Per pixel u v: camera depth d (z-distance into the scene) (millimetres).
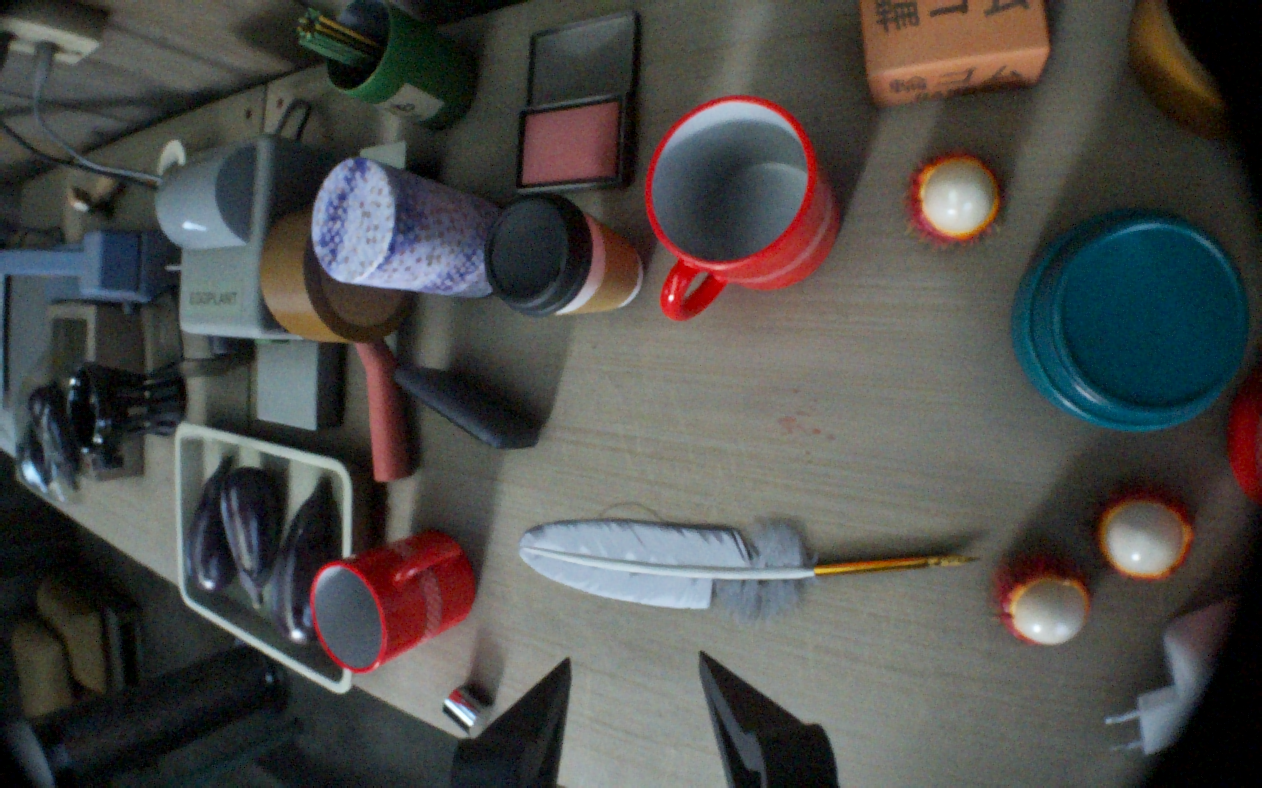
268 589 602
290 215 412
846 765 336
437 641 491
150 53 538
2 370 804
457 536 477
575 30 412
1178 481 256
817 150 339
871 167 326
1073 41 272
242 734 2092
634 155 396
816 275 342
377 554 424
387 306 439
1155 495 245
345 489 490
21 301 828
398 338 505
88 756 1381
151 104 679
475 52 459
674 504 387
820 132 338
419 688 504
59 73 566
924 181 289
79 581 2615
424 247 363
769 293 355
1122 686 266
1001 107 292
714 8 366
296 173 458
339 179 359
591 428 416
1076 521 280
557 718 198
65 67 553
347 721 1773
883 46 280
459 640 479
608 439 409
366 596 466
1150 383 218
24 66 533
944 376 311
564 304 313
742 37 358
